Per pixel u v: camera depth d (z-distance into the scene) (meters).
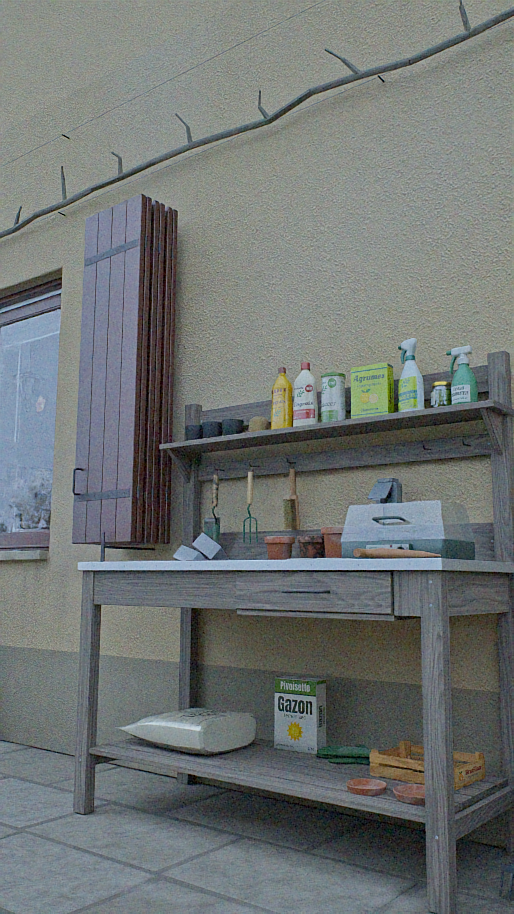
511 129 2.724
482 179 2.766
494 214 2.722
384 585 2.146
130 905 1.992
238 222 3.450
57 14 4.515
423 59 2.903
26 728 3.889
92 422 3.455
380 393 2.765
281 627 3.044
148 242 3.433
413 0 3.038
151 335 3.395
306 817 2.737
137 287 3.369
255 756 2.668
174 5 3.897
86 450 3.458
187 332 3.556
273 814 2.770
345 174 3.131
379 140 3.052
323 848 2.428
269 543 2.887
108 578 2.823
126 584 2.764
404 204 2.947
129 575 2.760
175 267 3.543
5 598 4.123
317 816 2.749
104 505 3.333
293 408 2.962
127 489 3.248
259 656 3.090
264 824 2.658
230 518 3.267
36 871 2.213
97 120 4.160
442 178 2.863
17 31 4.753
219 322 3.444
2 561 4.179
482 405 2.450
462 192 2.807
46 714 3.812
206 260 3.540
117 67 4.113
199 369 3.482
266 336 3.273
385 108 3.054
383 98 3.066
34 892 2.067
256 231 3.380
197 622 3.278
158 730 2.731
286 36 3.416
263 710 3.046
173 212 3.570
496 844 2.452
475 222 2.762
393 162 3.000
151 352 3.384
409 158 2.959
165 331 3.459
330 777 2.393
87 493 3.413
